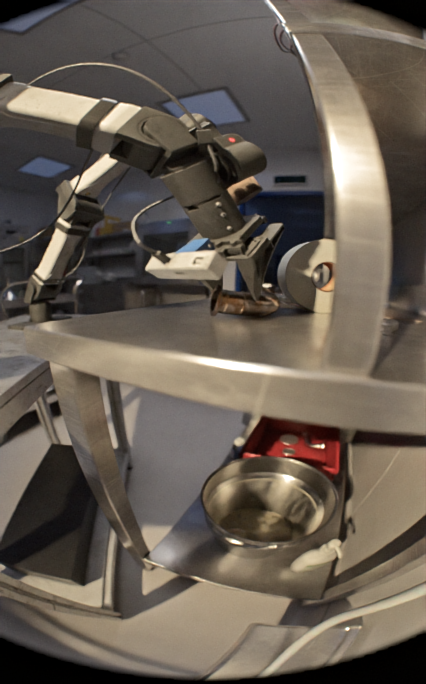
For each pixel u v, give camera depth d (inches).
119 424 35.50
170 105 52.33
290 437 39.04
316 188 83.16
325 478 18.95
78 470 26.71
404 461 17.28
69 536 15.47
